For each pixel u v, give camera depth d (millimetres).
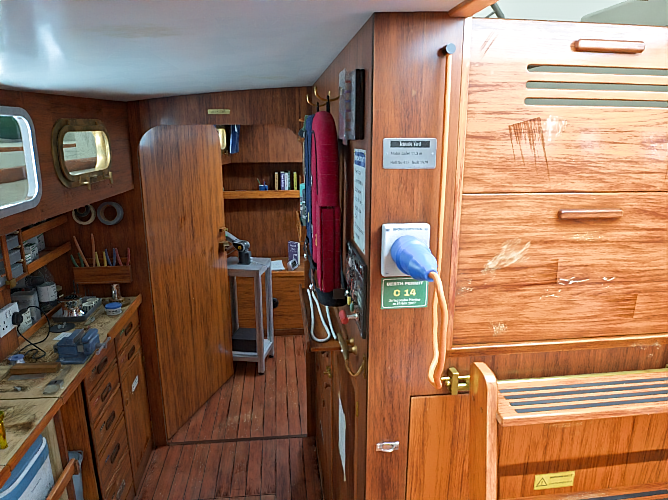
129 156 2341
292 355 3883
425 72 872
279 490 2427
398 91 875
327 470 2106
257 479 2504
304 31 984
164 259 2660
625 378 1021
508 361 1040
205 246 3071
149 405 2685
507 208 966
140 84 1698
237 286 4103
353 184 1135
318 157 1180
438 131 901
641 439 1137
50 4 644
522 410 907
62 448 1622
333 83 1473
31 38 827
